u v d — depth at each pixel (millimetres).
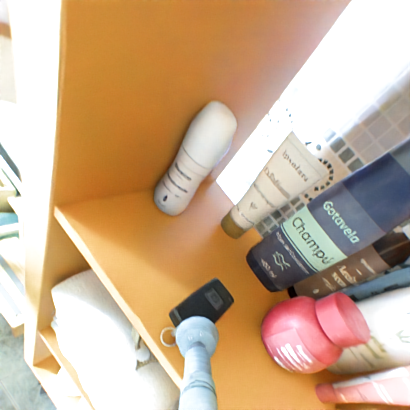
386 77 290
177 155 227
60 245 253
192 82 182
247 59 201
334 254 241
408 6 266
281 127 369
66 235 245
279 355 221
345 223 224
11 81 509
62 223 202
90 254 194
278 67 240
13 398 772
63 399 721
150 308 199
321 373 289
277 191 269
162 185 249
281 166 260
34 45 126
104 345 303
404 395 212
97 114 153
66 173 177
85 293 315
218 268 277
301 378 264
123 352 307
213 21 154
